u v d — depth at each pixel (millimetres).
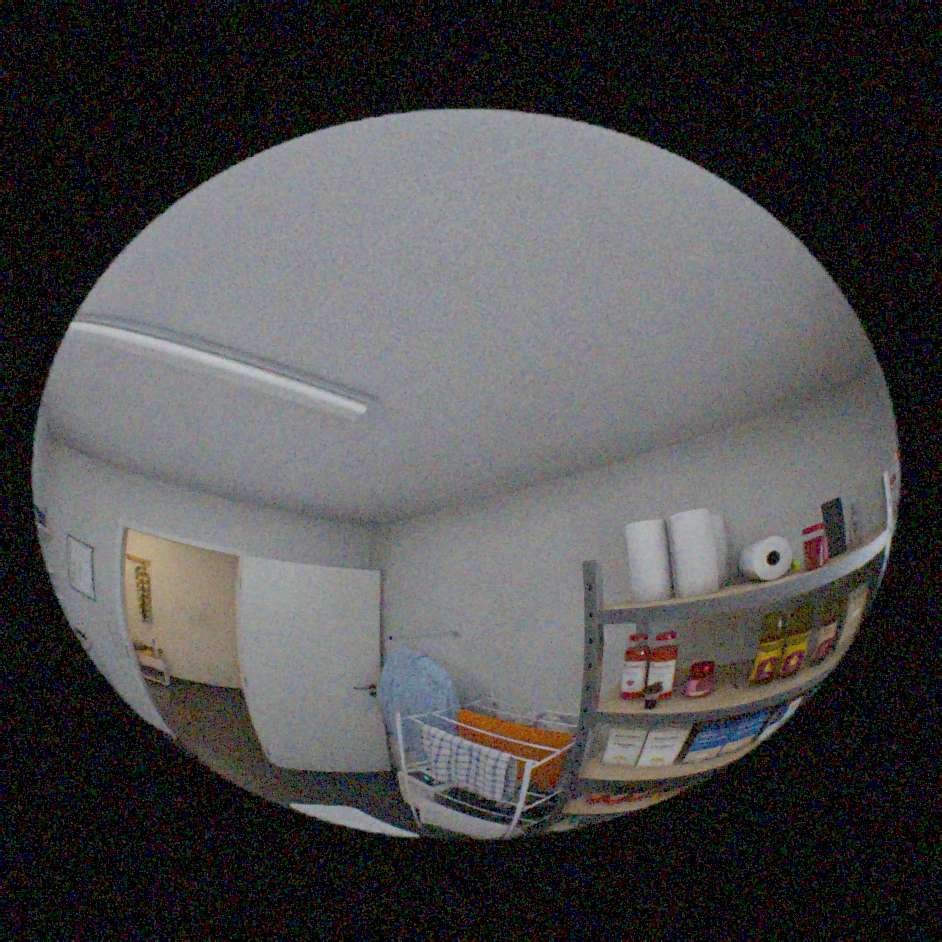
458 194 268
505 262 402
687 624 771
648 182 178
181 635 2163
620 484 1137
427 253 383
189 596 2480
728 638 639
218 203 157
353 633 1799
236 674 2405
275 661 1450
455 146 165
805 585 316
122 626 816
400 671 1267
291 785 636
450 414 867
